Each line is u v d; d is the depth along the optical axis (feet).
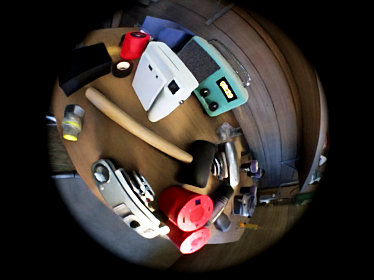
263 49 0.586
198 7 0.456
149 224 0.227
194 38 0.549
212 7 0.392
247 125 1.569
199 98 0.929
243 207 0.851
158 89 0.427
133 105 0.582
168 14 0.692
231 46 0.861
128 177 0.329
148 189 0.346
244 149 1.553
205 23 0.708
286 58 0.392
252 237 1.500
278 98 0.898
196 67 0.736
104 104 0.369
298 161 0.956
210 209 0.431
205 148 0.642
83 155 0.287
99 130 0.398
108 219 1.336
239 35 0.640
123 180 0.262
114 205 0.183
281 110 0.953
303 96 0.440
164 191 0.544
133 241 1.365
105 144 0.412
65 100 0.192
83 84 0.290
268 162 1.623
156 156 0.609
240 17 0.372
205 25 0.742
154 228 0.228
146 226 0.215
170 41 0.750
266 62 0.701
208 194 0.792
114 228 1.269
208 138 0.969
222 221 0.597
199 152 0.631
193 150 0.665
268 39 0.413
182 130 0.794
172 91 0.396
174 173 0.655
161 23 0.587
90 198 1.260
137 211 0.227
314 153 0.348
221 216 0.616
